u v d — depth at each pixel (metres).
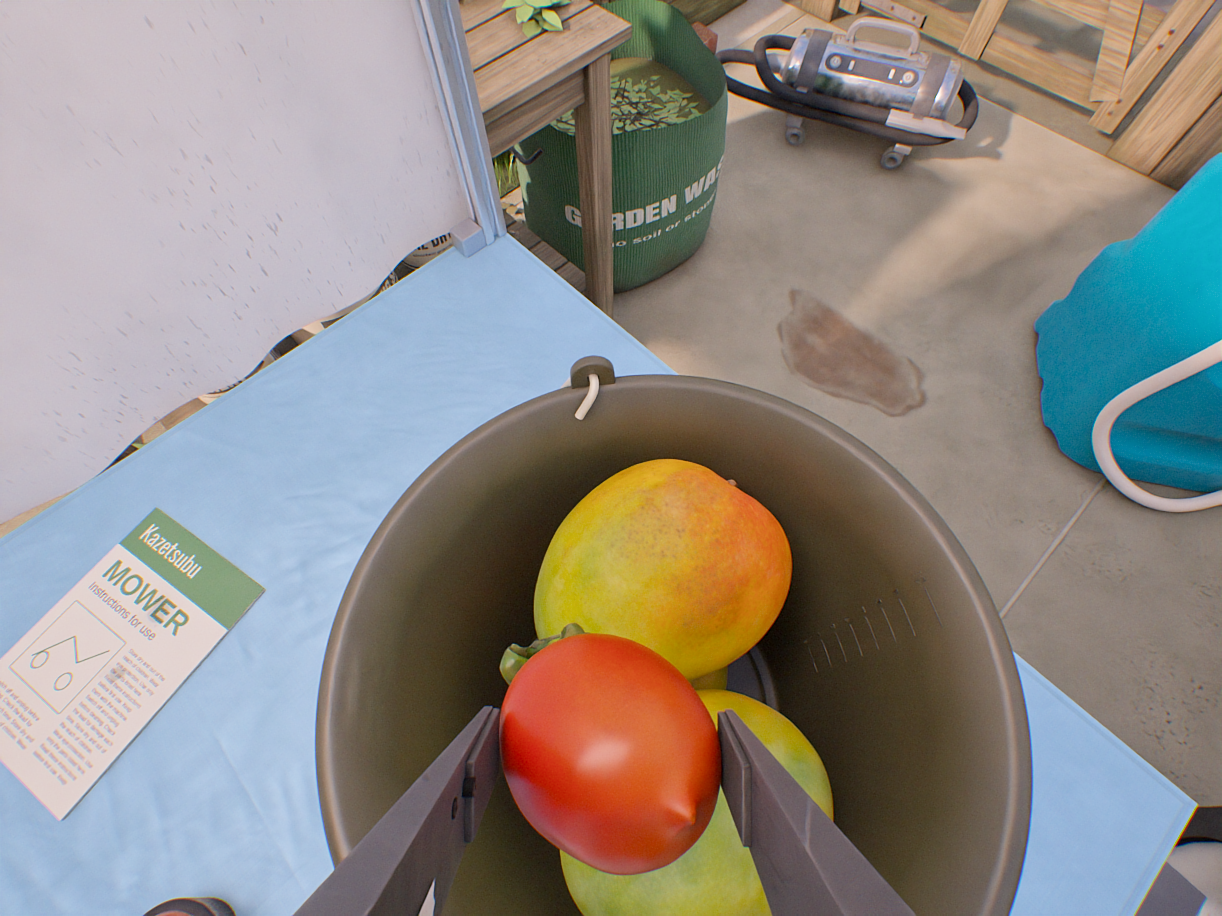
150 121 0.458
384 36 0.532
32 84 0.404
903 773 0.308
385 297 0.695
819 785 0.298
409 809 0.109
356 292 0.684
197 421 0.627
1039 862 0.439
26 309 0.484
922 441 1.410
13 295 0.472
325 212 0.597
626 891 0.245
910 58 1.633
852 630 0.373
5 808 0.473
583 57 0.853
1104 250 1.317
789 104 1.759
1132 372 1.170
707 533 0.312
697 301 1.614
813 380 1.493
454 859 0.127
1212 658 1.181
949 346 1.527
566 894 0.349
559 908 0.327
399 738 0.301
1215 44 1.510
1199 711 1.140
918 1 1.908
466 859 0.303
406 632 0.322
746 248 1.694
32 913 0.442
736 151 1.875
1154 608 1.226
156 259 0.520
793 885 0.104
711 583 0.309
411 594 0.324
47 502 1.400
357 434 0.615
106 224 0.476
